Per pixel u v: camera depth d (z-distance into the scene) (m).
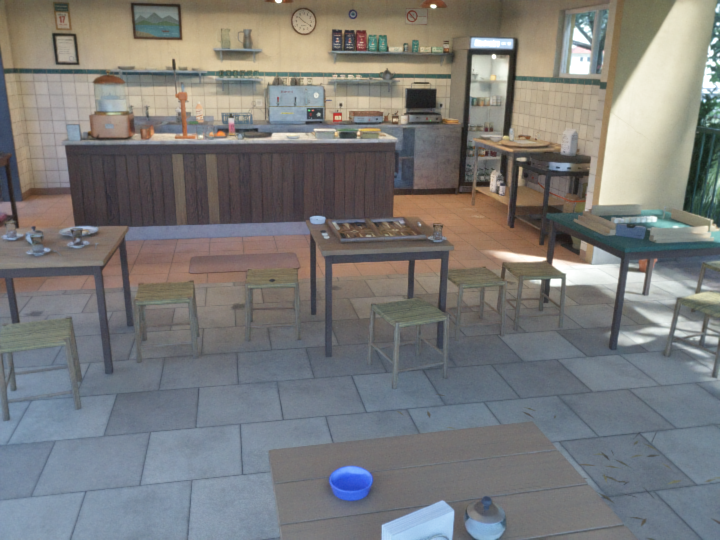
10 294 3.940
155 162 5.932
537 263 4.333
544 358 3.767
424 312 3.441
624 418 3.134
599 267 5.507
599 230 3.988
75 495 2.516
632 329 4.207
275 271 4.078
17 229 3.859
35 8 7.479
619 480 2.661
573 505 1.503
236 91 8.186
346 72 8.386
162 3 7.724
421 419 3.096
